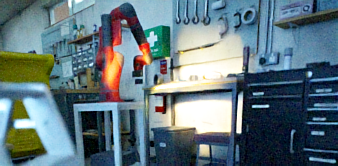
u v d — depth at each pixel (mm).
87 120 3775
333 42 1966
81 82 4402
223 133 2468
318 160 1701
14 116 3268
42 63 3378
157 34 2950
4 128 1015
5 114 1002
